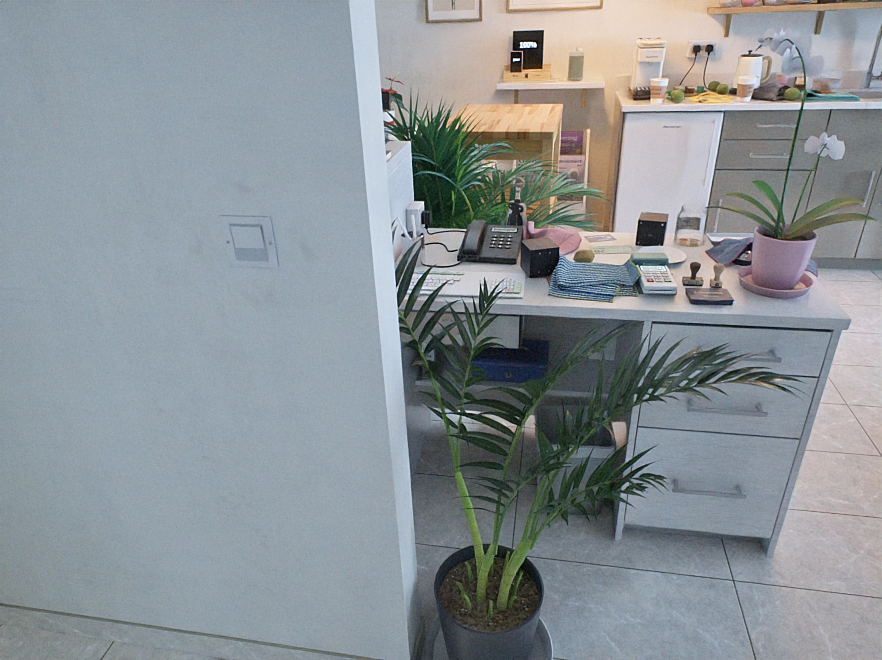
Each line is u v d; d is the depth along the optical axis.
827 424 2.292
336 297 1.017
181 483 1.296
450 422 1.329
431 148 2.122
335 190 0.930
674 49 3.522
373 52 0.918
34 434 1.306
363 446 1.158
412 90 3.882
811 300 1.494
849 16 3.307
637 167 3.379
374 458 1.168
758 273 1.536
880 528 1.852
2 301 1.149
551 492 1.228
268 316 1.059
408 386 1.974
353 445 1.162
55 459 1.332
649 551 1.807
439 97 3.873
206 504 1.313
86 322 1.137
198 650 1.565
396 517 1.230
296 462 1.209
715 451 1.640
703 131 3.236
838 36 3.357
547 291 1.595
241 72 0.872
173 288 1.067
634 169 3.386
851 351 2.734
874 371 2.589
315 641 1.473
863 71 3.401
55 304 1.130
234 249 1.002
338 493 1.228
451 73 3.794
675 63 3.554
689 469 1.681
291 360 1.094
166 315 1.097
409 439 2.031
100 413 1.242
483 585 1.388
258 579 1.401
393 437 1.167
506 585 1.362
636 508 1.777
